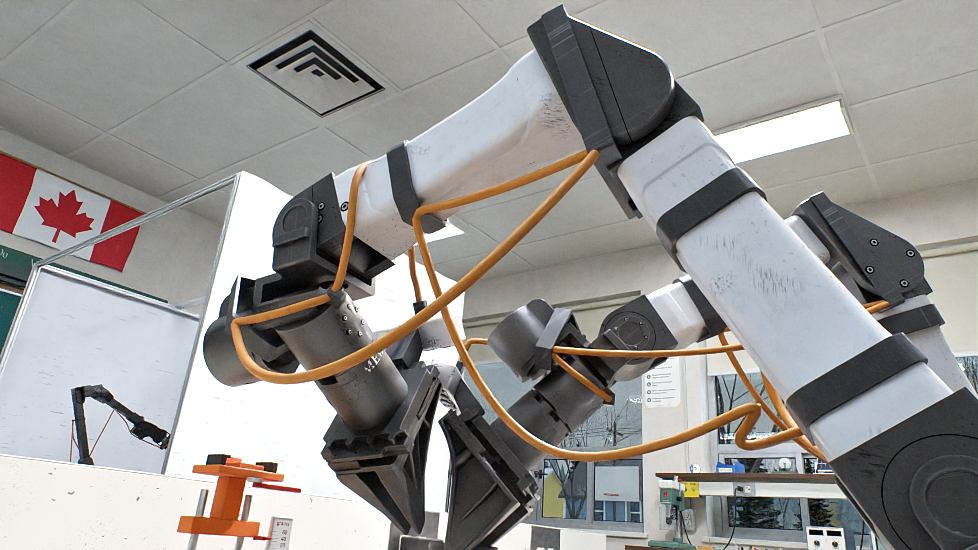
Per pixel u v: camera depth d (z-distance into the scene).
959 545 0.255
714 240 0.361
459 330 0.590
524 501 0.610
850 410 0.295
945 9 2.695
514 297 5.471
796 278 0.334
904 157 3.635
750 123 3.420
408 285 2.586
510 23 2.932
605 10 2.823
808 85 3.163
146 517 0.779
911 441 0.280
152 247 4.682
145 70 3.436
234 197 2.052
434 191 0.480
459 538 0.573
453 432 0.609
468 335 5.740
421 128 3.719
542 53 0.440
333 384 0.492
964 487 0.262
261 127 3.837
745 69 3.091
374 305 2.419
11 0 3.049
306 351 0.477
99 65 3.427
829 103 3.226
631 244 4.890
